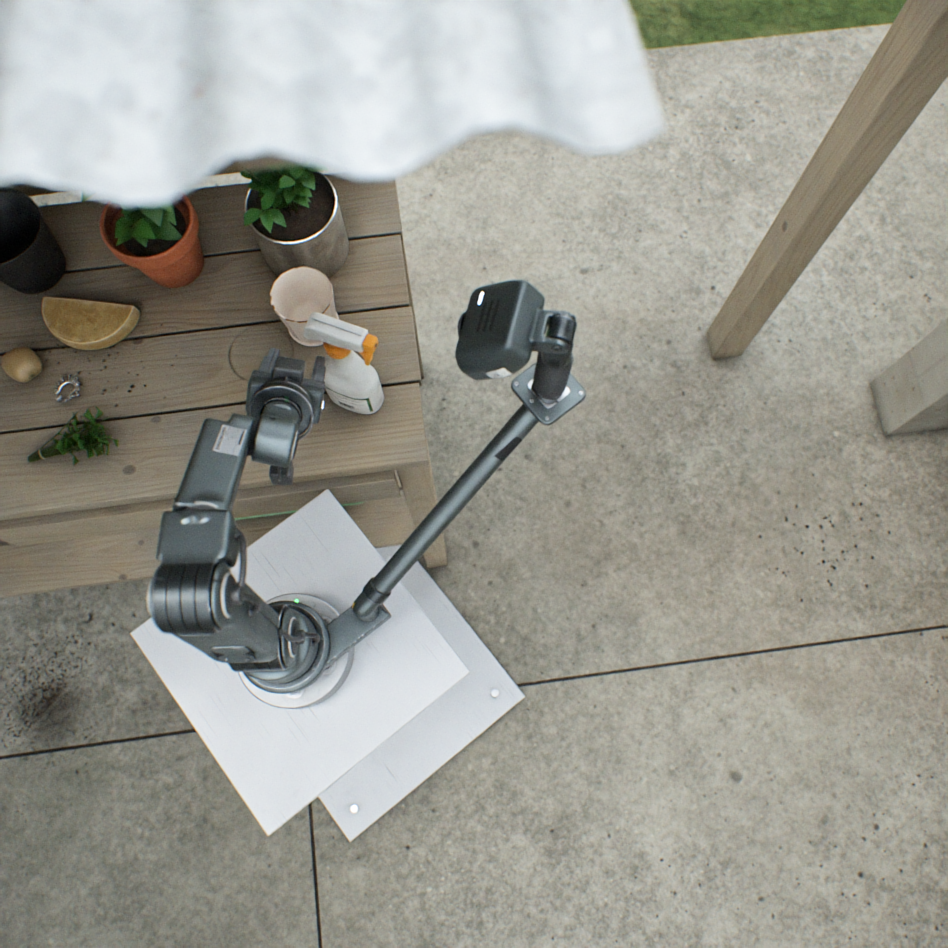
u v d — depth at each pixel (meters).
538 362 0.781
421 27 0.285
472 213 2.260
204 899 1.778
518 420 0.868
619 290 2.196
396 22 0.294
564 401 0.851
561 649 1.930
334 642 1.013
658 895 1.785
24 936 1.757
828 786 1.849
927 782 1.852
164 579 0.660
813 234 1.592
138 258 1.115
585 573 1.981
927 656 1.930
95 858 1.800
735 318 1.942
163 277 1.188
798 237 1.595
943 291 2.200
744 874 1.797
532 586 1.972
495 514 2.021
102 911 1.771
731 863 1.803
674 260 2.222
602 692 1.903
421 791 1.841
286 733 1.067
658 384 2.120
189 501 0.706
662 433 2.082
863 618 1.954
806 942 1.760
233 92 0.265
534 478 2.047
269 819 1.038
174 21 0.299
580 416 2.094
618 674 1.915
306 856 1.803
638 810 1.832
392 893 1.783
